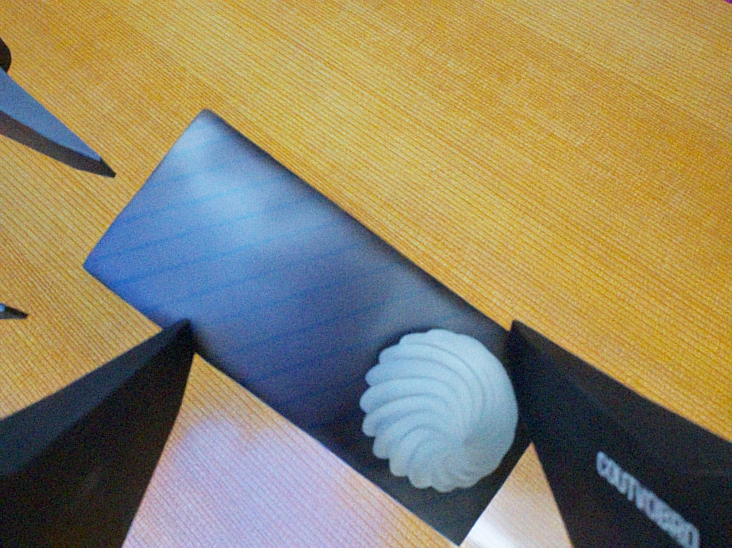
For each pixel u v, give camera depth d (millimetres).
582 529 96
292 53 474
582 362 103
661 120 416
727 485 63
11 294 414
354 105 448
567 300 372
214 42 487
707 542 67
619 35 448
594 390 93
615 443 84
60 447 78
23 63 499
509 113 431
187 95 468
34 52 502
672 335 357
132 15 508
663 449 76
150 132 457
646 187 397
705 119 412
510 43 456
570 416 97
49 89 484
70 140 138
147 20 504
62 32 508
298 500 342
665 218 387
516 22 463
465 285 383
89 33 505
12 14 523
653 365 351
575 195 400
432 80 449
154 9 508
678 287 368
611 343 359
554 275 379
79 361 389
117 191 439
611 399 90
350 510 337
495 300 377
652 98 423
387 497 338
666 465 73
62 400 86
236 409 366
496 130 426
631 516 81
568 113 426
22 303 410
